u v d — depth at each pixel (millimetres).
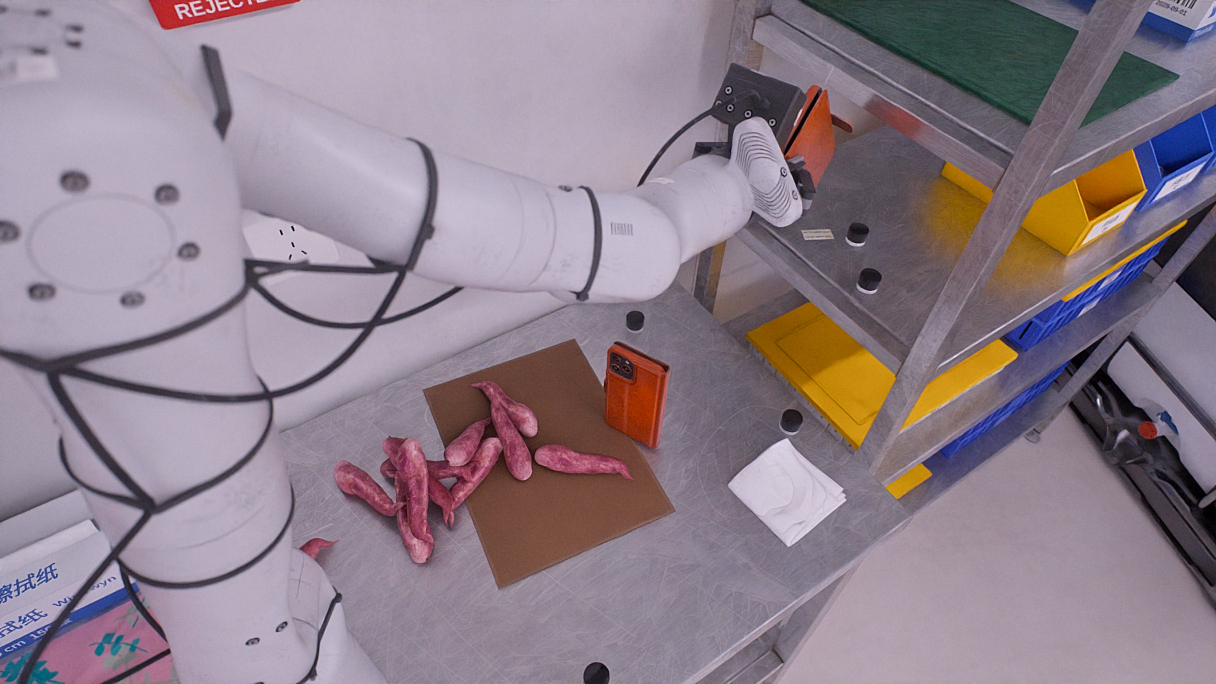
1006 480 1905
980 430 1713
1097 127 743
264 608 440
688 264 1344
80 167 203
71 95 198
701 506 939
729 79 604
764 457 969
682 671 802
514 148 933
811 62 842
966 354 949
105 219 215
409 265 350
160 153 217
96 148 203
